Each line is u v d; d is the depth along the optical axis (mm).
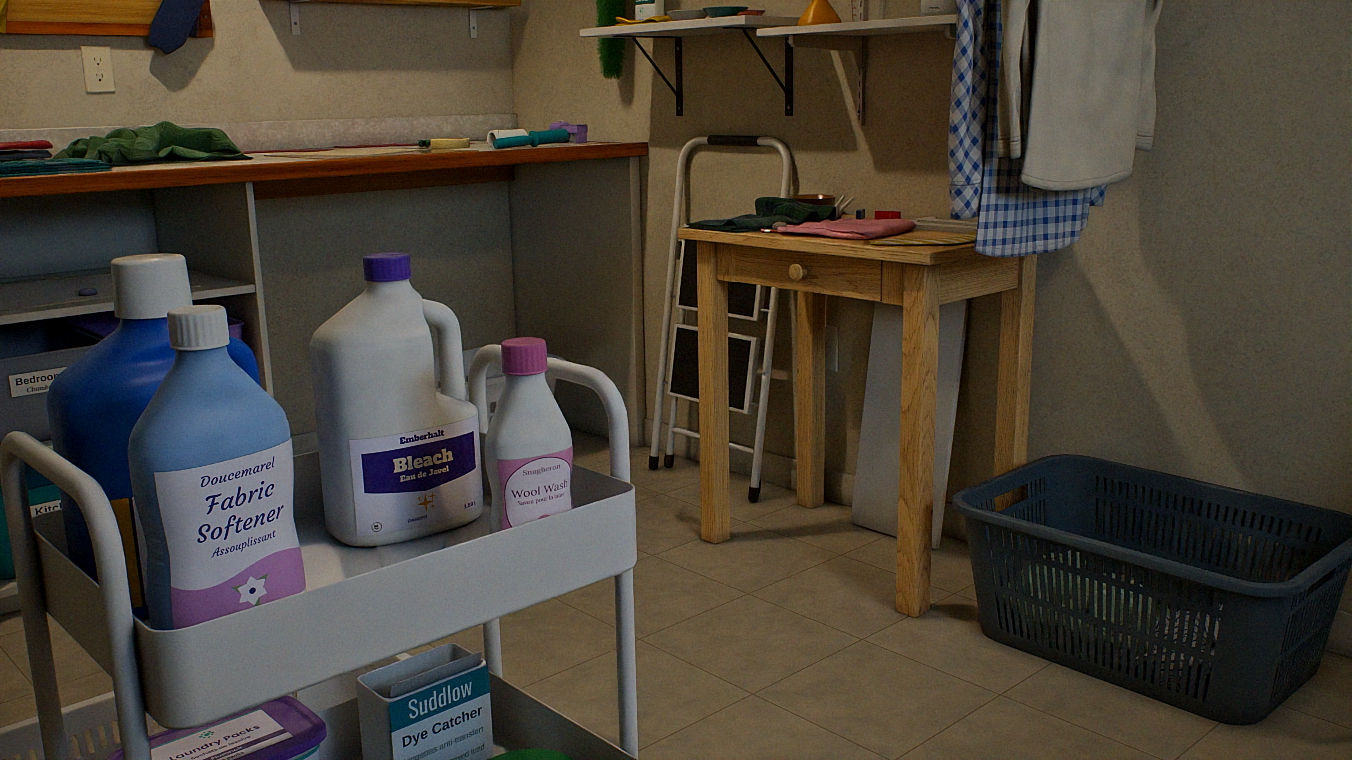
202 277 2822
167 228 3042
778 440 3187
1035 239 2191
